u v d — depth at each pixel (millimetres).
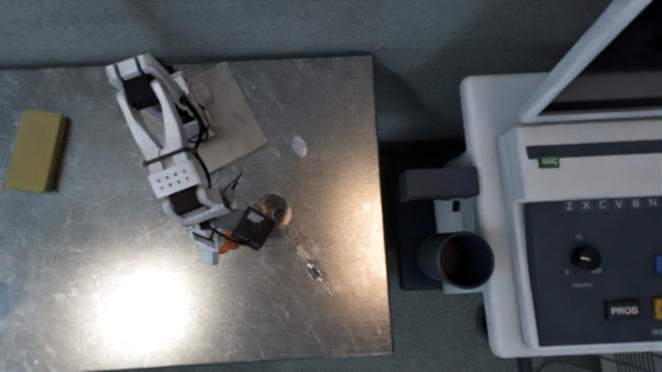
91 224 641
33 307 618
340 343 611
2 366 602
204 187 420
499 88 624
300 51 697
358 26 626
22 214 643
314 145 667
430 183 586
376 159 664
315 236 640
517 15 620
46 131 648
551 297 528
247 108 665
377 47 697
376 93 916
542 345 527
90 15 564
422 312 1388
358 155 665
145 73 408
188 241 637
